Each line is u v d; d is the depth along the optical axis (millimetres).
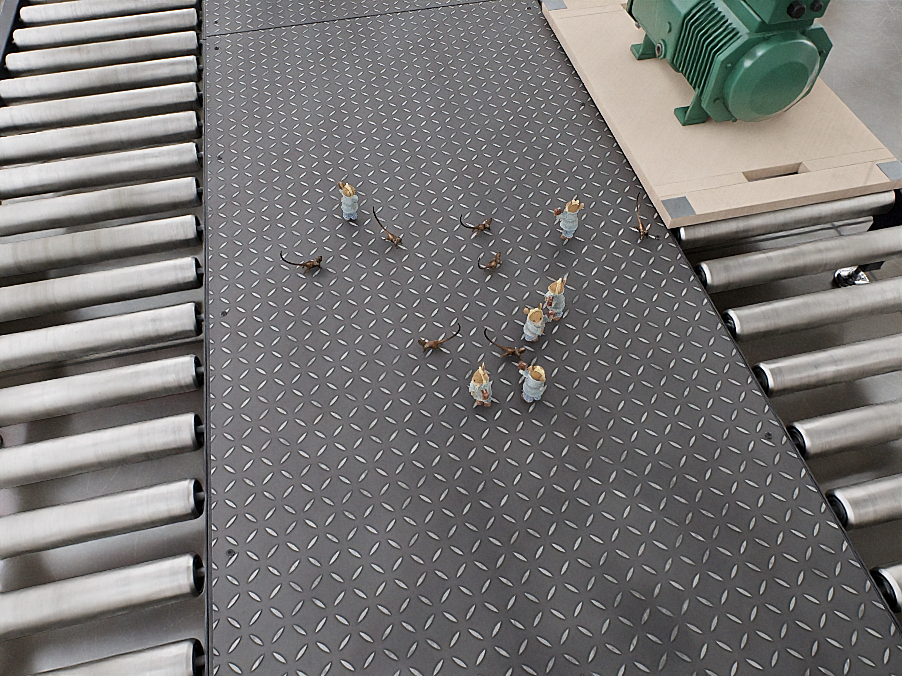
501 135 1417
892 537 1173
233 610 857
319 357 1087
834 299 1145
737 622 843
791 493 942
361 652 827
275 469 972
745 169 1302
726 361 1074
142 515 940
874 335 1429
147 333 1135
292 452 987
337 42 1635
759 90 1236
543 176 1339
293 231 1256
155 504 942
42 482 1251
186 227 1269
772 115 1304
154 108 1530
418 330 1117
